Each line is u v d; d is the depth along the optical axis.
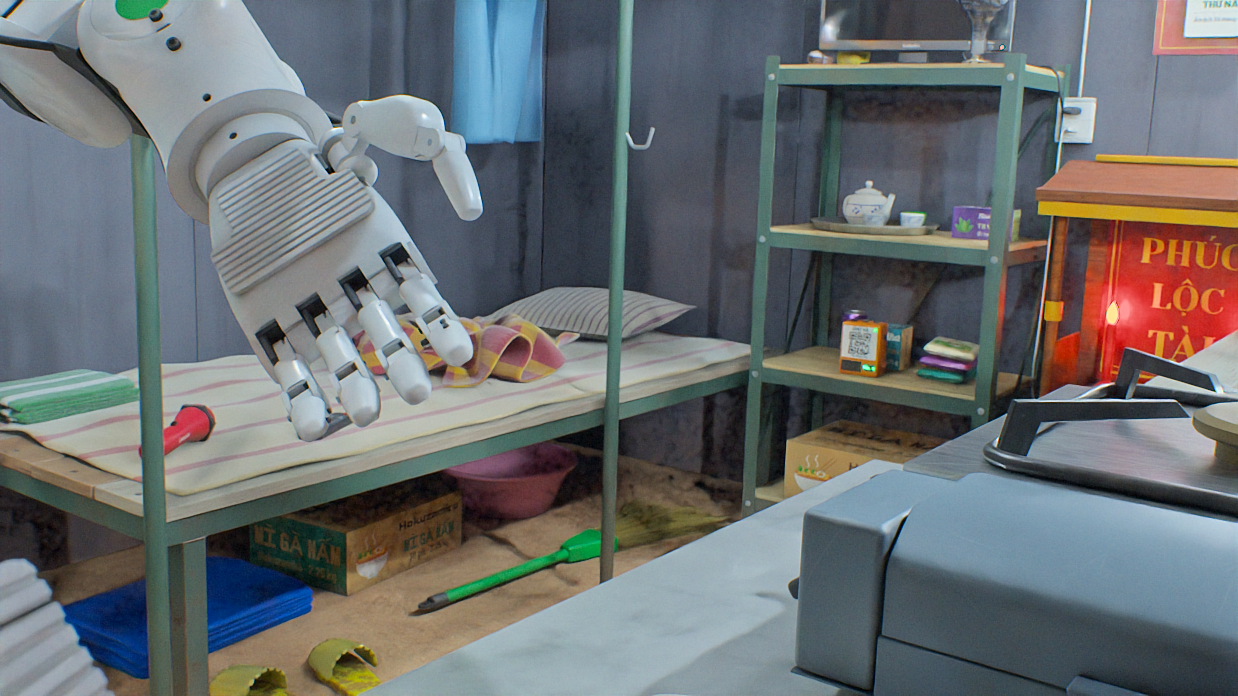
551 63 3.651
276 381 0.491
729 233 3.348
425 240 3.350
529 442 2.395
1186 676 0.391
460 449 2.234
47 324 2.505
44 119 0.629
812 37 3.127
